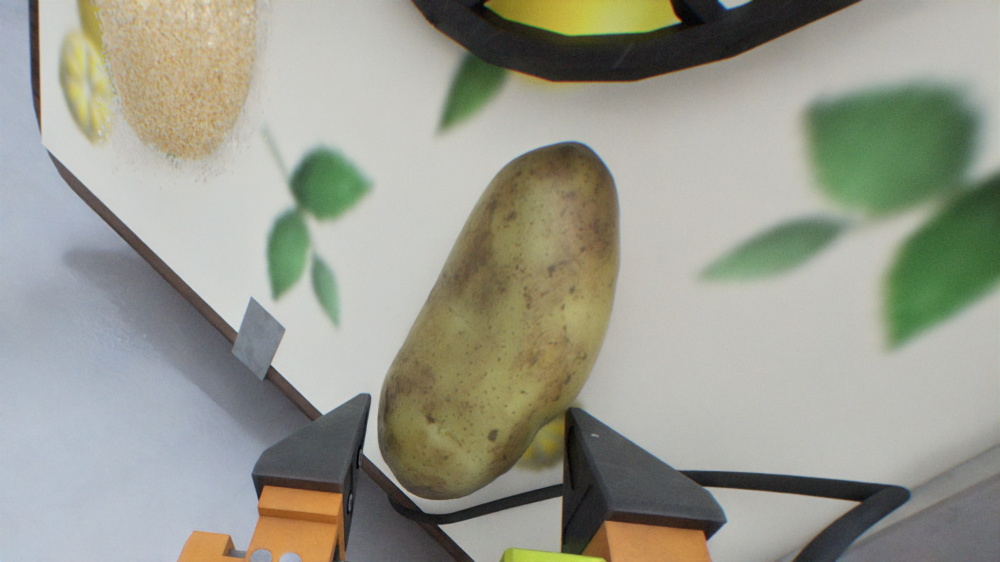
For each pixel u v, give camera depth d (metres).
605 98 0.123
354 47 0.146
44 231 0.292
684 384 0.145
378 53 0.143
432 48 0.136
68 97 0.211
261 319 0.217
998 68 0.092
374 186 0.163
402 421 0.154
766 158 0.113
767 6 0.095
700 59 0.104
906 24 0.095
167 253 0.227
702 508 0.115
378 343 0.192
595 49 0.110
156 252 0.230
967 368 0.114
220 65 0.163
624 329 0.146
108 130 0.209
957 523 0.118
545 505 0.190
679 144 0.120
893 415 0.124
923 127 0.100
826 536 0.092
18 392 0.229
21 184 0.304
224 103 0.172
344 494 0.133
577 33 0.119
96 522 0.214
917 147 0.102
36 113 0.226
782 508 0.148
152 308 0.301
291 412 0.311
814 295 0.121
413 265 0.169
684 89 0.115
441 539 0.228
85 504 0.216
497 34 0.117
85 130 0.216
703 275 0.130
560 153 0.111
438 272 0.166
